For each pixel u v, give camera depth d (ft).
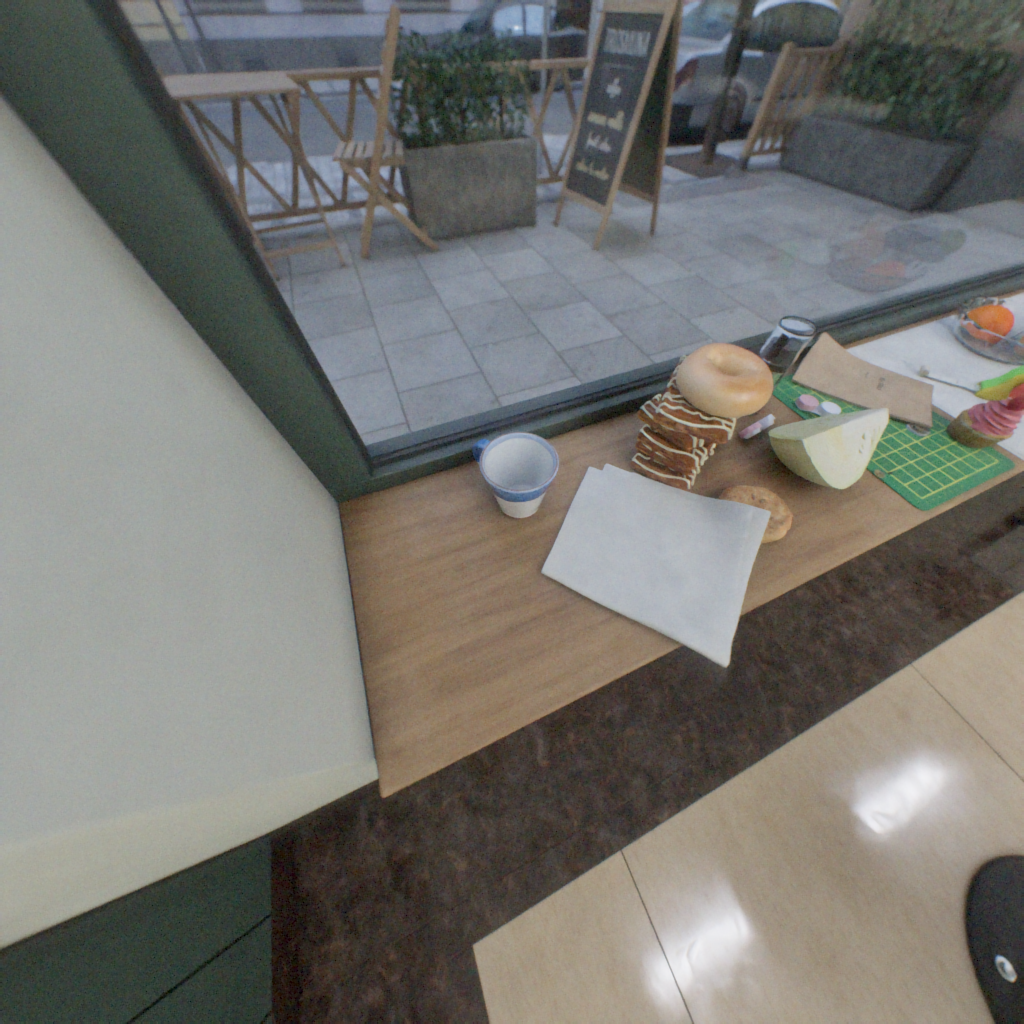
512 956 2.013
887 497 1.555
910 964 1.999
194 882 1.593
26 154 0.548
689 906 2.125
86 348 0.533
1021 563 3.412
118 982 1.234
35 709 0.336
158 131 0.621
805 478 1.550
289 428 1.168
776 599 3.204
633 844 2.279
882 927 2.078
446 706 1.096
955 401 1.919
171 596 0.530
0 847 0.289
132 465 0.542
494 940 2.047
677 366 1.482
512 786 2.445
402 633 1.221
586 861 2.234
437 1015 1.896
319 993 1.937
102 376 0.545
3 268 0.451
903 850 2.265
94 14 0.524
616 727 2.643
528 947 2.032
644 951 2.024
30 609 0.359
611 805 2.389
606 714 2.690
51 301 0.503
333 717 0.873
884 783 2.458
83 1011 1.130
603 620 1.247
